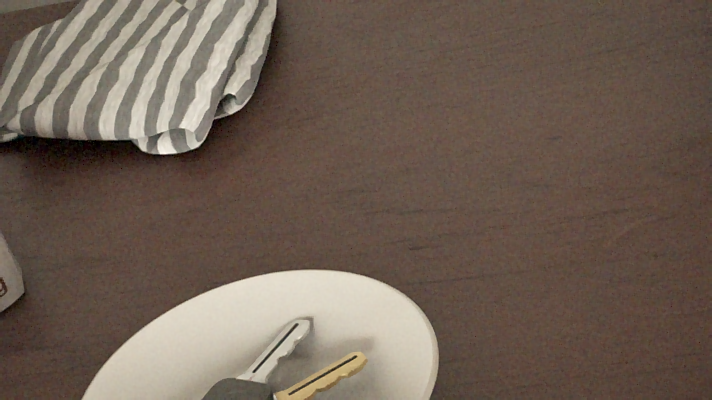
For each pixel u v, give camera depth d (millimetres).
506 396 535
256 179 668
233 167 679
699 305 546
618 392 524
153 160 698
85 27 766
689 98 638
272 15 756
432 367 515
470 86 683
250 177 670
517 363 546
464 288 582
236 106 703
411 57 712
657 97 644
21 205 696
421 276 594
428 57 708
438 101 680
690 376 522
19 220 687
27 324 629
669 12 690
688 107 634
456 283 586
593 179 613
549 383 535
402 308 543
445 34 720
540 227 599
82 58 744
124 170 698
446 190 630
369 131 675
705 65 653
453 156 647
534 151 636
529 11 718
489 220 609
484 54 699
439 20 730
